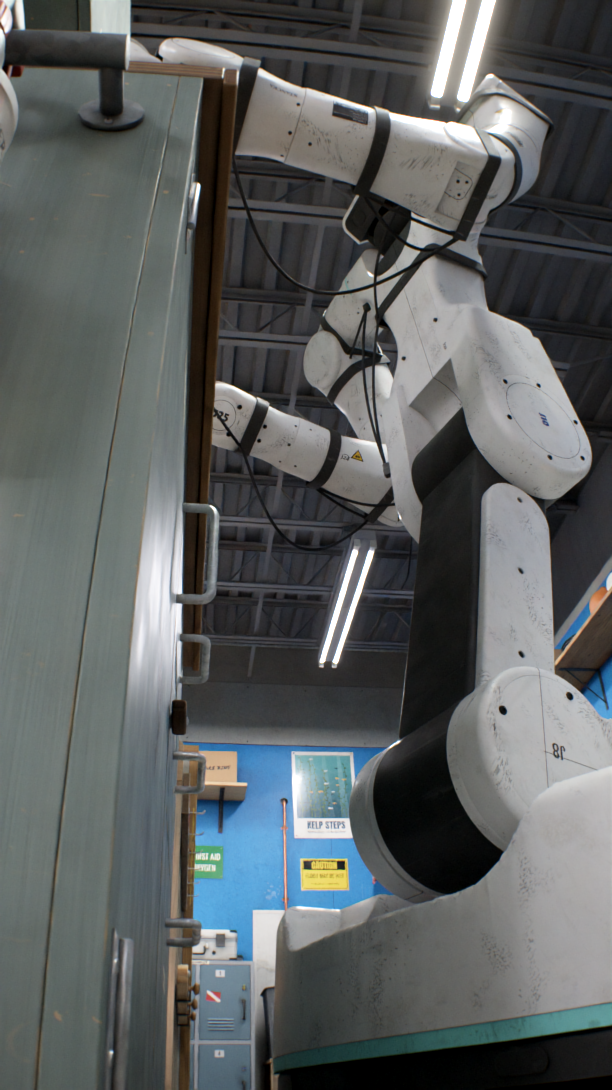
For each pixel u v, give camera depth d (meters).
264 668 5.944
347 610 4.565
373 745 5.669
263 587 4.920
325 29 2.559
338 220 2.962
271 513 4.826
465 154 0.798
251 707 5.720
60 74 0.600
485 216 0.868
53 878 0.265
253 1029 4.119
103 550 0.344
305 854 5.166
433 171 0.810
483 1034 0.454
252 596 5.564
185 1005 2.261
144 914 0.481
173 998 1.821
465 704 0.662
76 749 0.292
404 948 0.530
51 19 1.018
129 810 0.346
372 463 1.196
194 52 0.732
